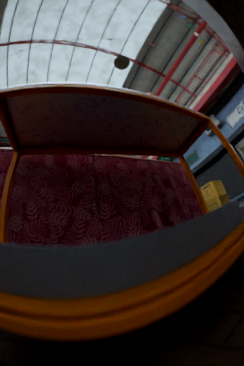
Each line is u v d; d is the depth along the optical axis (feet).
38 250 0.515
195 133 2.448
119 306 0.356
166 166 3.605
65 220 1.788
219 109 13.249
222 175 13.741
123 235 2.040
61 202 1.925
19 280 0.362
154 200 2.760
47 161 2.193
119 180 2.669
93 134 2.016
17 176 1.761
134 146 2.502
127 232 2.098
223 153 13.484
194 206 3.197
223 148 12.901
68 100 1.395
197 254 0.758
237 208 1.207
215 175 14.720
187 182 3.635
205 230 0.901
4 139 2.071
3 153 1.791
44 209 1.727
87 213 2.020
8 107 1.108
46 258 0.508
